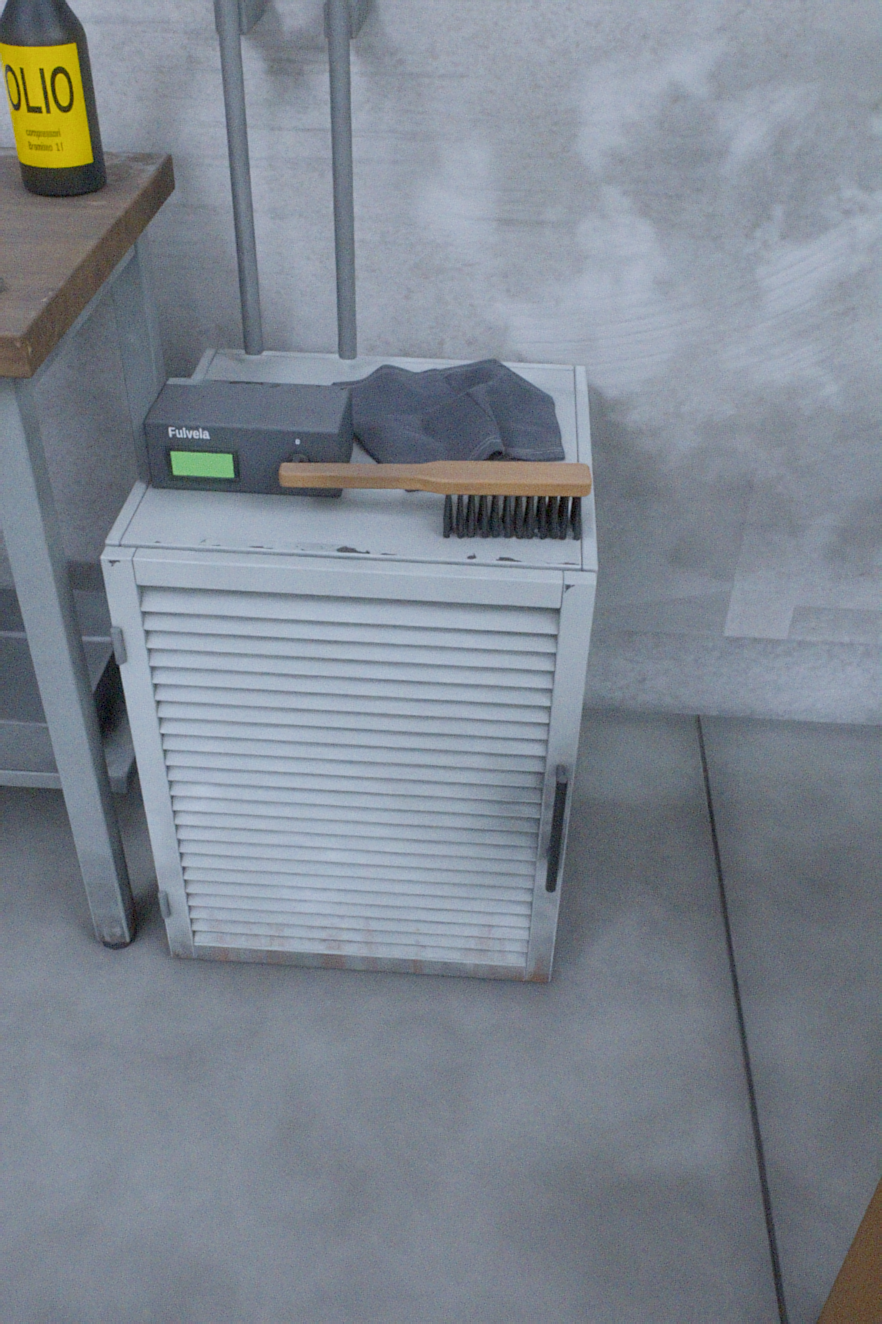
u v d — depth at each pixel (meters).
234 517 1.193
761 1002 1.463
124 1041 1.402
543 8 1.305
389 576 1.132
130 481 1.692
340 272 1.371
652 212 1.426
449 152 1.400
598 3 1.299
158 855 1.382
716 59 1.324
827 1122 1.340
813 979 1.491
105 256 1.176
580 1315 1.175
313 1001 1.451
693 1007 1.455
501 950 1.460
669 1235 1.238
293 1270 1.203
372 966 1.477
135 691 1.237
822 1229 1.246
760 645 1.791
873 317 1.485
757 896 1.593
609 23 1.309
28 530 1.139
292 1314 1.170
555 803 1.235
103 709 1.505
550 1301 1.185
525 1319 1.171
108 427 1.643
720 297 1.482
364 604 1.169
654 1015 1.445
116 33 1.347
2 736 1.424
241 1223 1.239
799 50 1.313
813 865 1.637
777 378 1.540
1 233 1.167
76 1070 1.372
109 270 1.190
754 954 1.519
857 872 1.629
